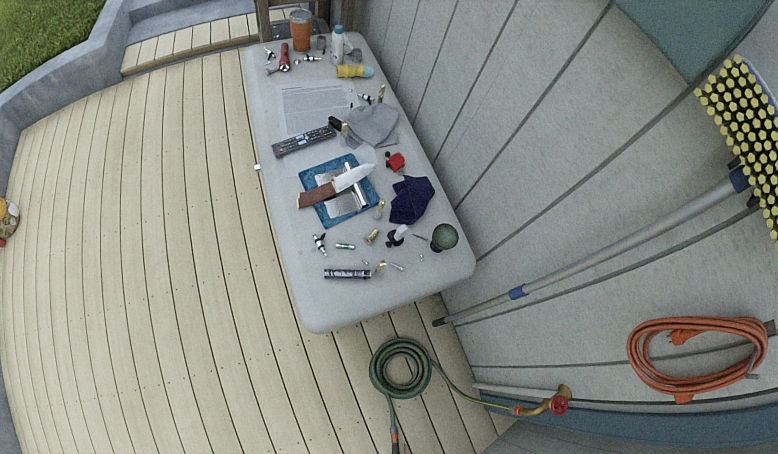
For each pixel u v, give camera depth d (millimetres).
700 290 379
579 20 462
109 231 1250
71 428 820
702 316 343
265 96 1031
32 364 857
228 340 1204
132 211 1319
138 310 1153
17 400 722
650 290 481
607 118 487
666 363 455
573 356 719
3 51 1129
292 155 954
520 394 950
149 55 1654
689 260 394
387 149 1029
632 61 400
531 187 738
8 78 1052
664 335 458
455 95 923
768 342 244
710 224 347
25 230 1095
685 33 249
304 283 809
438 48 921
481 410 1279
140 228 1298
